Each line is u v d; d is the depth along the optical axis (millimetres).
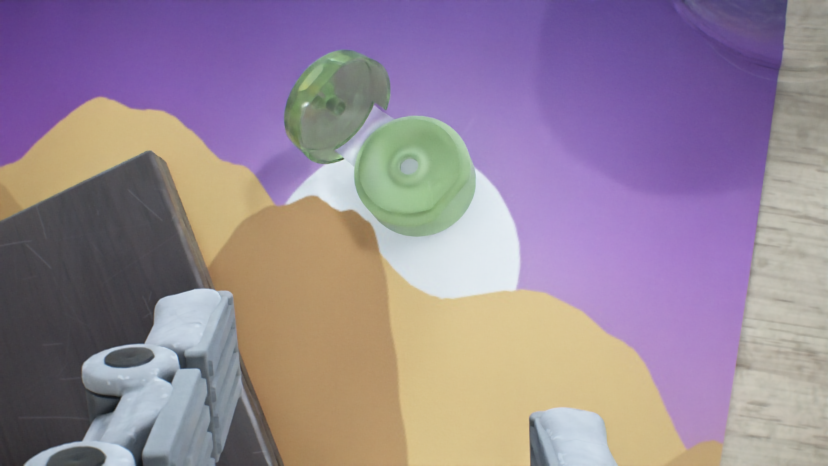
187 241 455
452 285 447
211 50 489
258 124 477
